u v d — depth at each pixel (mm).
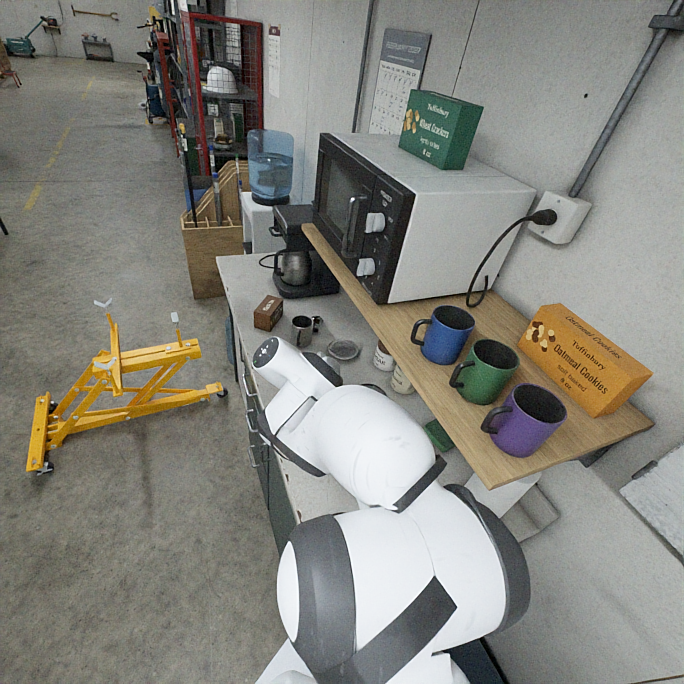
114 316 2771
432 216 731
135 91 9351
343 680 249
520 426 545
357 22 1393
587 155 717
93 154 5433
